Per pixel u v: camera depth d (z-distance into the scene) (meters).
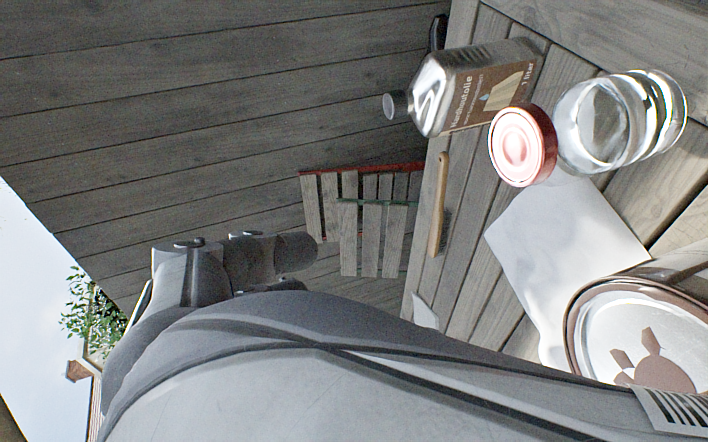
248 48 1.126
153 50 1.041
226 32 1.075
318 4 1.112
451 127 0.482
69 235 1.341
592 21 0.385
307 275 2.018
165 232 1.484
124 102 1.105
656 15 0.329
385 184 1.577
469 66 0.424
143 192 1.329
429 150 0.787
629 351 0.269
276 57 1.174
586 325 0.302
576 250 0.467
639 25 0.344
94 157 1.184
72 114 1.078
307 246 0.132
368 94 1.384
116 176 1.253
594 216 0.425
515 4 0.473
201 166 1.344
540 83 0.469
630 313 0.260
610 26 0.369
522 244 0.536
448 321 0.936
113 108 1.106
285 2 1.077
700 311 0.210
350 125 1.450
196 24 1.035
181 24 1.022
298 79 1.248
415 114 0.461
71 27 0.942
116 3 0.942
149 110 1.146
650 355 0.253
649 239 0.391
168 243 0.096
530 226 0.510
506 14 0.492
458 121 0.477
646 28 0.339
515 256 0.590
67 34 0.949
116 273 1.537
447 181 0.751
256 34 1.107
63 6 0.910
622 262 0.422
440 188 0.708
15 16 0.891
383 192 1.608
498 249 0.608
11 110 1.018
